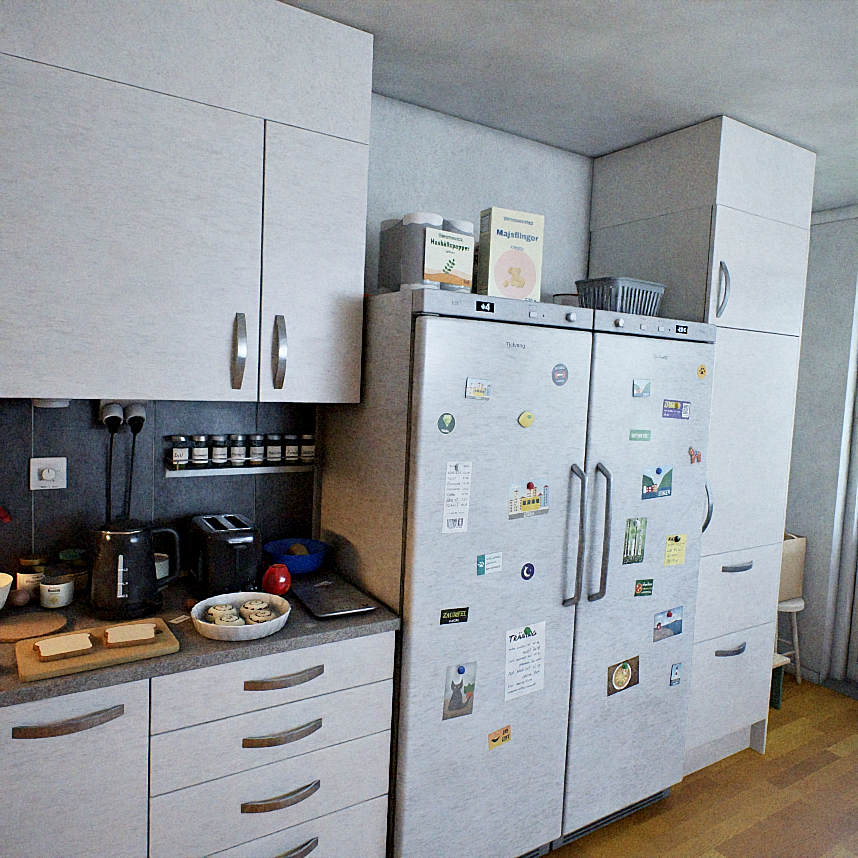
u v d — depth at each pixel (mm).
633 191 2576
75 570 1745
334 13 1719
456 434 1707
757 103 2147
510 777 1918
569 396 1910
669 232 2434
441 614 1732
